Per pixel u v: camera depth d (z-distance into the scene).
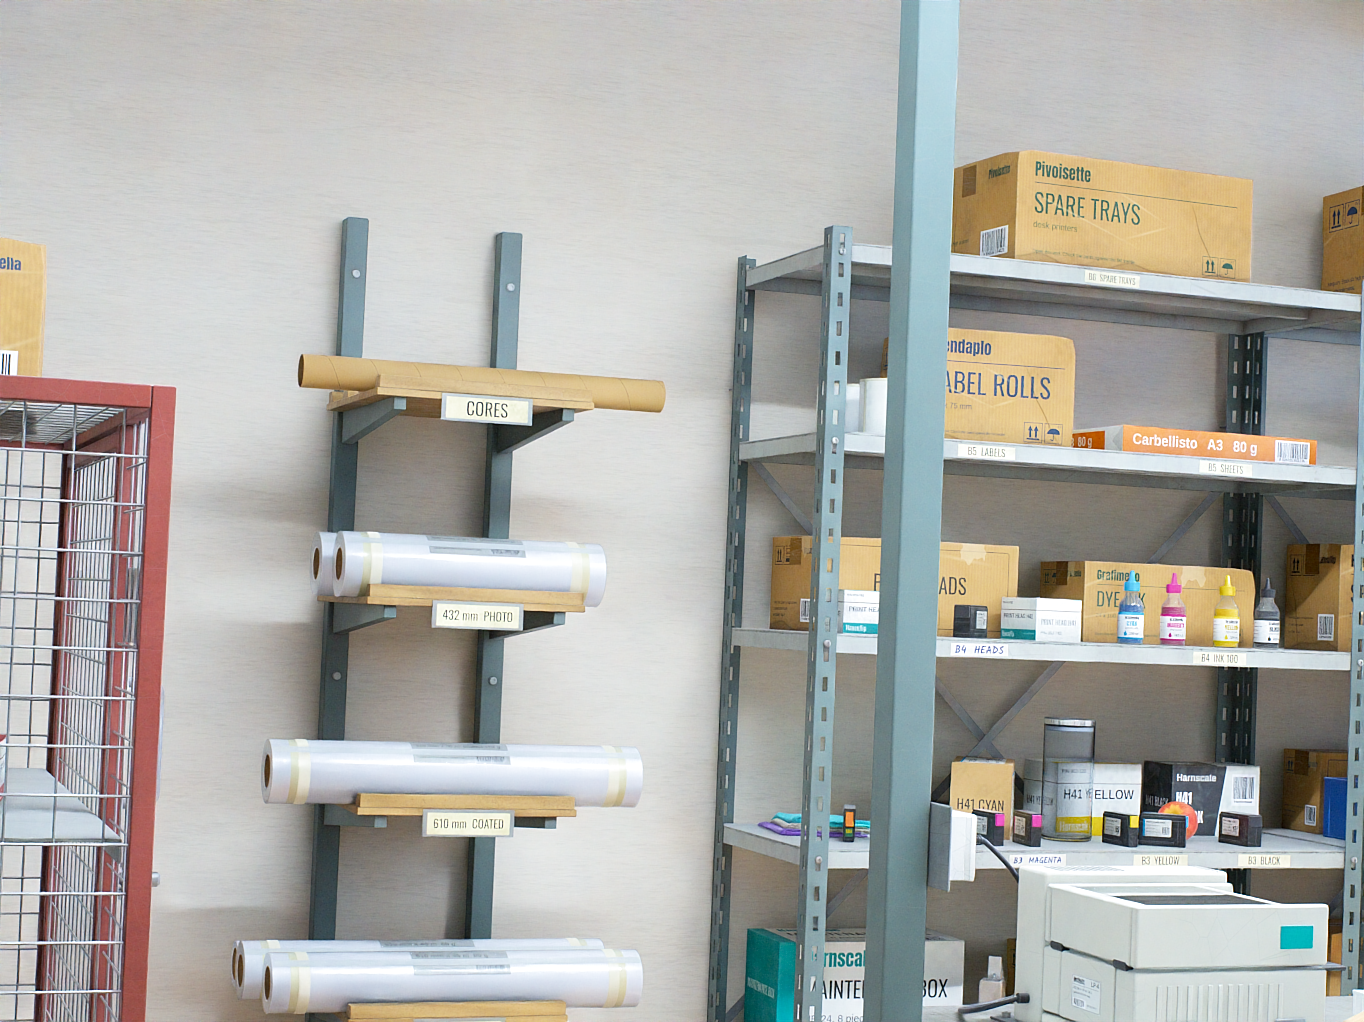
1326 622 4.581
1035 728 4.597
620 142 4.336
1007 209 4.144
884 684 2.542
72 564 3.268
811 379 4.454
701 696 4.362
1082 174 4.169
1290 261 4.827
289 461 4.112
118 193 4.023
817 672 3.933
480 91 4.248
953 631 4.124
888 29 4.529
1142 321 4.660
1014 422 4.220
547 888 4.251
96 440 3.011
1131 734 4.670
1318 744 4.819
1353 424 4.869
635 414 4.332
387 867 4.152
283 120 4.124
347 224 4.109
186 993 4.027
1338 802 4.525
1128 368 4.690
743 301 4.341
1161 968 2.392
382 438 4.170
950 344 4.194
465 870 4.200
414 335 4.194
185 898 4.031
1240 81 4.797
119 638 2.679
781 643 4.087
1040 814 4.122
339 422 4.094
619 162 4.335
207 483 4.062
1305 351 4.833
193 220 4.066
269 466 4.100
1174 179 4.245
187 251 4.061
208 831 4.047
